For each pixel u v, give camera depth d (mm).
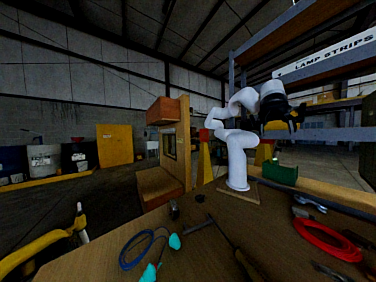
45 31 2907
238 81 9546
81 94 3399
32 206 1581
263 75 8869
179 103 1385
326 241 266
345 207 364
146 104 4711
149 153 4696
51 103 2915
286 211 368
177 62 5539
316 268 212
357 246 252
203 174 1606
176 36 4250
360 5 426
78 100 3367
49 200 1719
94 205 1561
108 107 3723
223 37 4569
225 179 601
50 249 451
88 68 3490
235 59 747
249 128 665
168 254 248
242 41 4884
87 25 3336
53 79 3014
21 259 359
